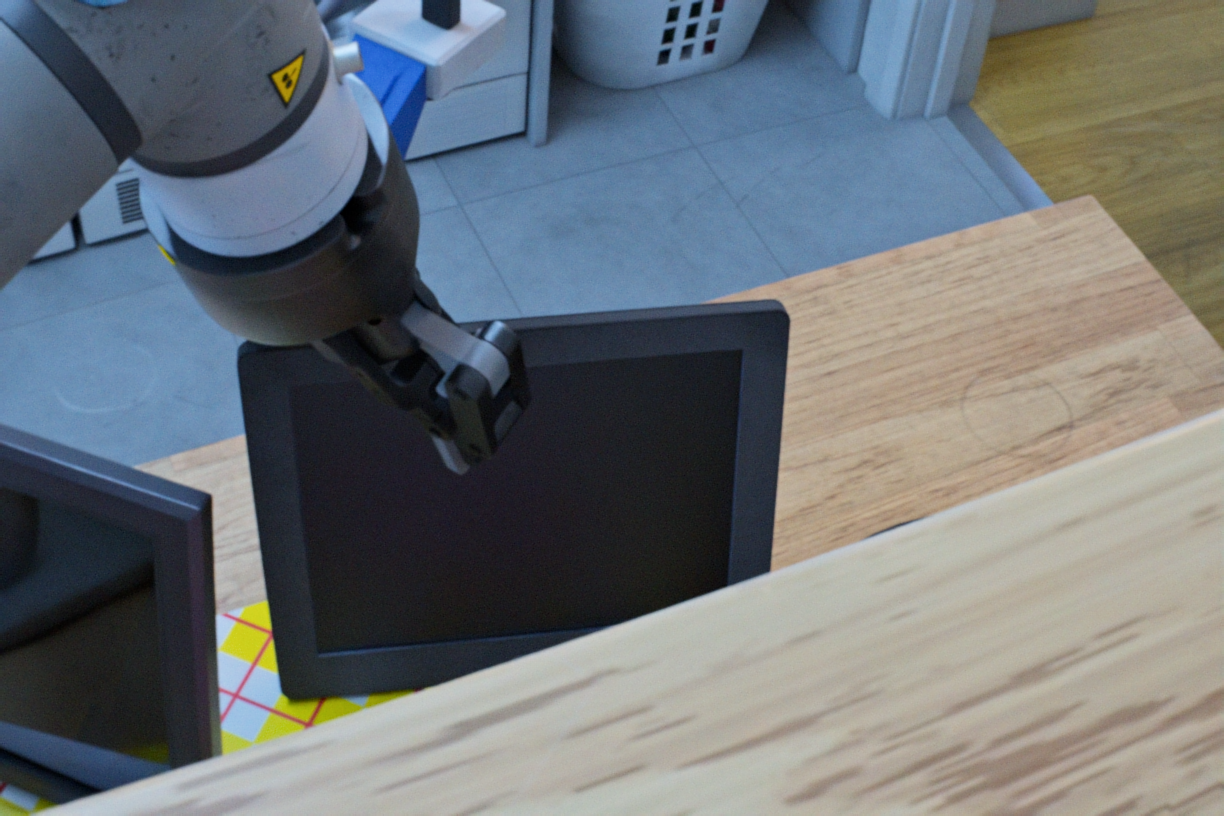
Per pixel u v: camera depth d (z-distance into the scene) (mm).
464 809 123
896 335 842
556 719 129
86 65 365
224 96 405
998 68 2490
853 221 2241
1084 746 131
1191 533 146
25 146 360
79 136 369
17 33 357
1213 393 834
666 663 133
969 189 2303
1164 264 2240
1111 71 2514
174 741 583
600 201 2227
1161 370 842
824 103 2398
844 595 139
